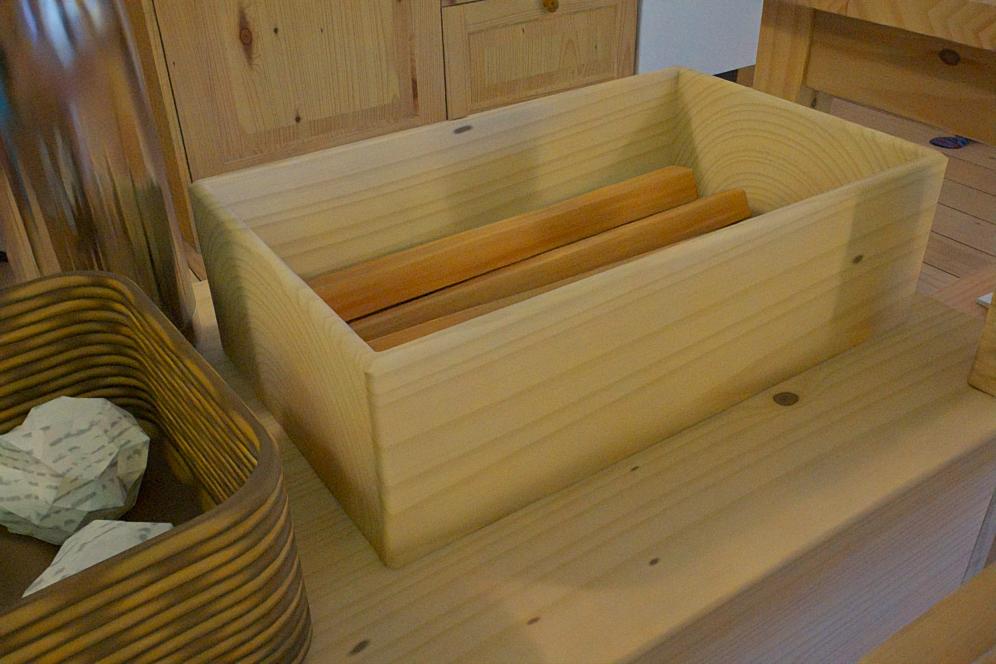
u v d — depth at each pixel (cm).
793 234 42.0
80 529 36.0
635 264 37.4
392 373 32.2
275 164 47.3
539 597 35.7
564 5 218.0
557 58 223.8
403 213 52.7
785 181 55.3
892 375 47.7
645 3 229.9
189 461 40.3
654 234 53.4
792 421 44.6
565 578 36.5
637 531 38.6
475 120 52.8
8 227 41.8
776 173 55.7
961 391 46.4
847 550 39.9
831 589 43.4
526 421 37.4
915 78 62.0
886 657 20.0
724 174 59.4
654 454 42.7
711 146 59.6
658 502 40.0
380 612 35.2
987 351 45.2
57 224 41.1
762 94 55.1
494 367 34.9
